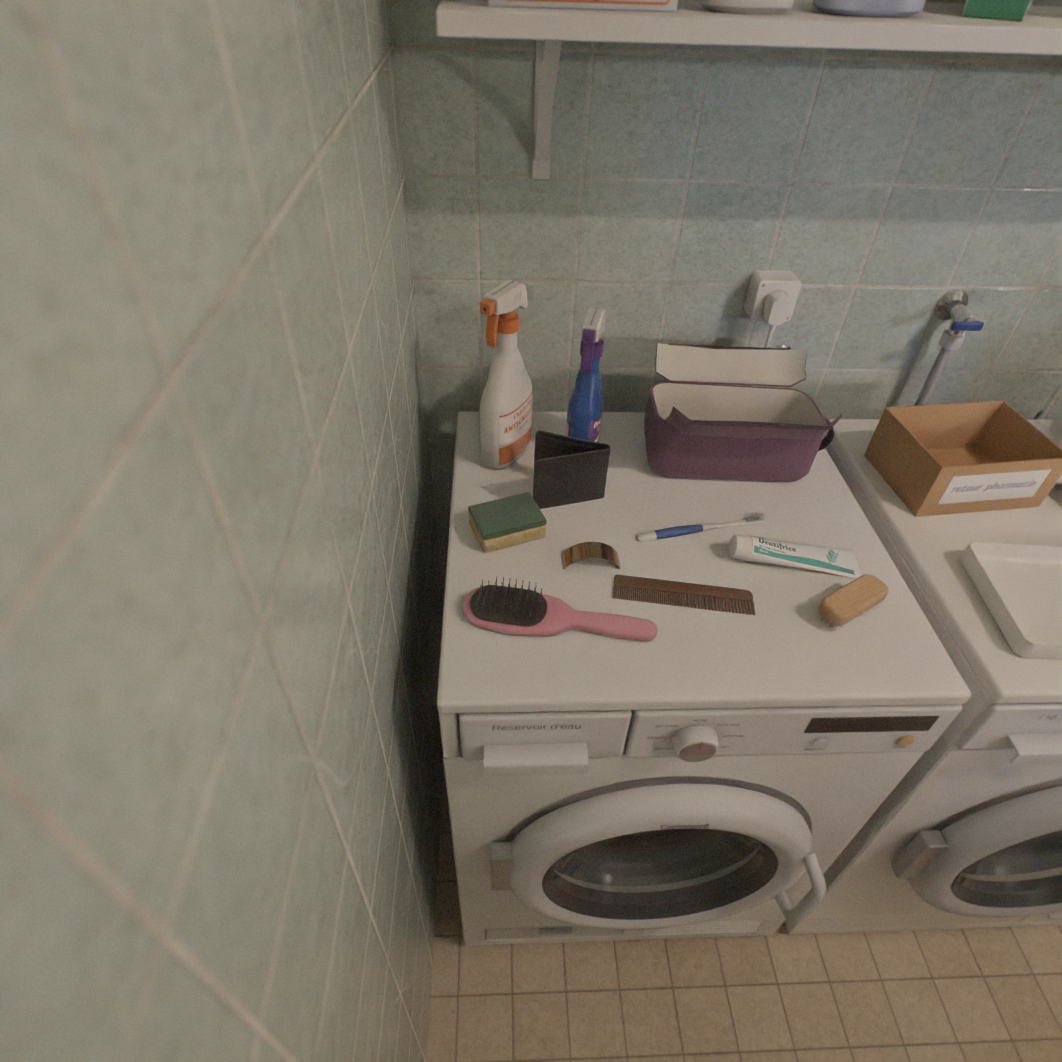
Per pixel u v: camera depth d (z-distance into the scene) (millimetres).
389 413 808
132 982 236
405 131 918
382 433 758
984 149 961
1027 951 1339
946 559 923
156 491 255
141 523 244
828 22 672
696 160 956
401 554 903
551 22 663
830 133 939
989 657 803
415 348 1070
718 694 755
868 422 1163
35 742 187
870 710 776
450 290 1070
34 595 187
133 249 239
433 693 1339
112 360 226
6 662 176
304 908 445
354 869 600
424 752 1171
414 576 1043
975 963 1321
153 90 254
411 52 859
